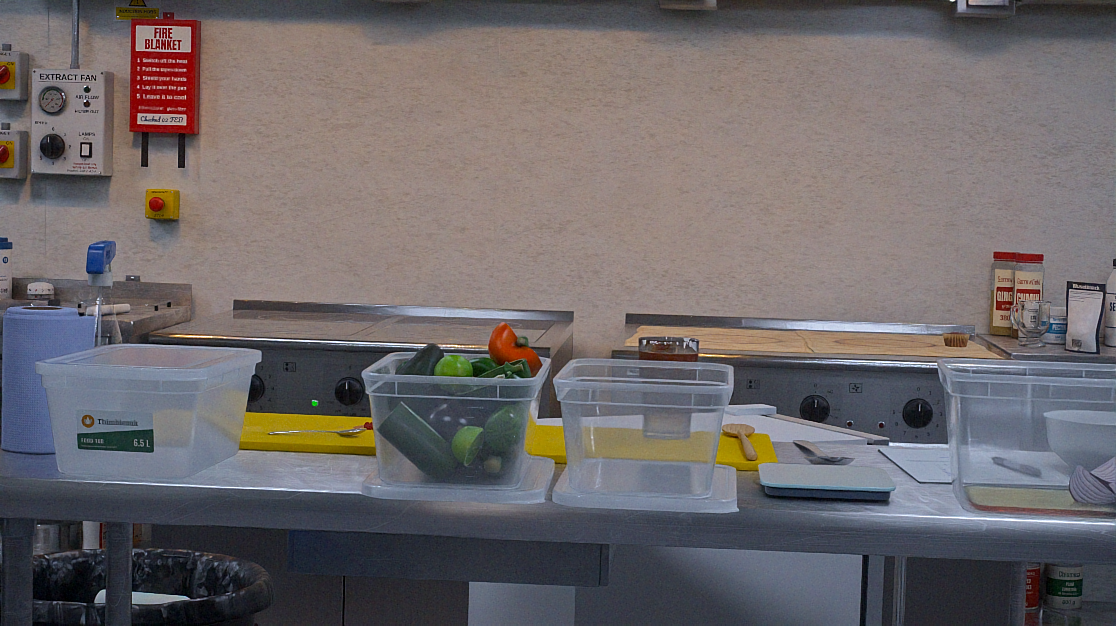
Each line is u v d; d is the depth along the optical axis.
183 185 5.253
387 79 5.197
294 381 4.386
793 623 3.198
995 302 5.037
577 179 5.179
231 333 4.416
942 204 5.117
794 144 5.134
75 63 5.213
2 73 5.160
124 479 2.341
